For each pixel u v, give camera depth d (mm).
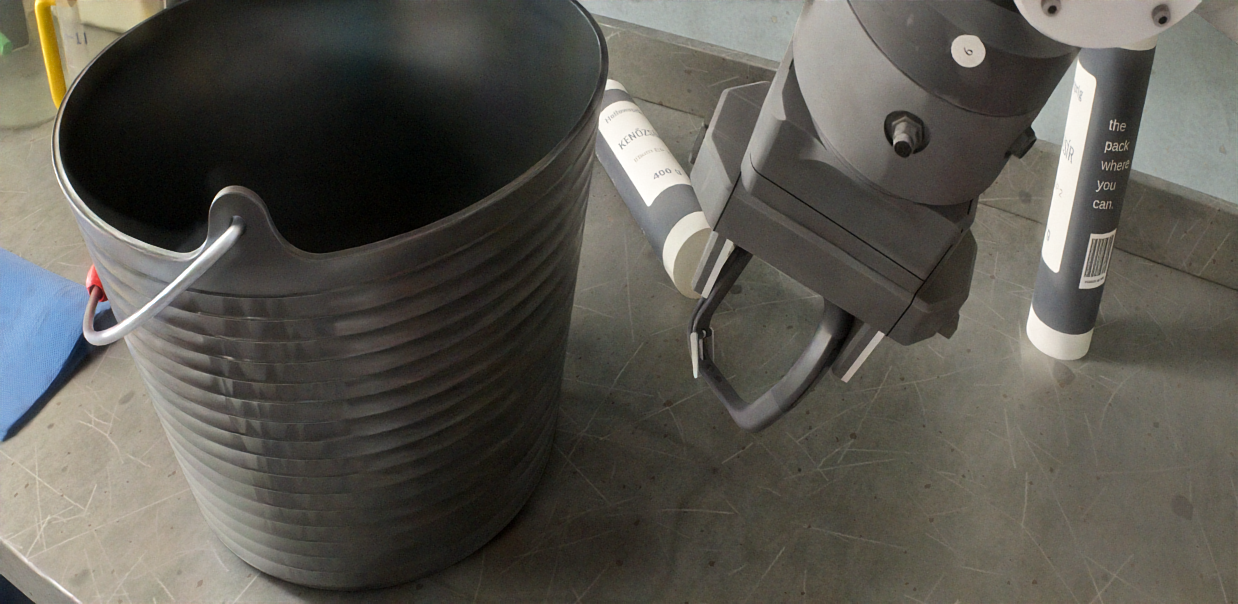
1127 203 900
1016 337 830
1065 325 796
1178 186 881
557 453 736
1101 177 735
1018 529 684
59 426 743
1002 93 325
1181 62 842
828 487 714
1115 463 727
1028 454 735
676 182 880
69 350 786
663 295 866
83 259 898
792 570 662
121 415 754
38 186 988
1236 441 741
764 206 421
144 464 719
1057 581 651
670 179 884
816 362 484
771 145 400
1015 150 355
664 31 1076
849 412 767
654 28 1083
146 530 675
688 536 683
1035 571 658
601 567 664
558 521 691
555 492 710
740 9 1028
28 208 959
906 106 338
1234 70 821
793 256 430
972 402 775
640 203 892
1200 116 852
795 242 425
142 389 775
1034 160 928
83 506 687
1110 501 701
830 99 360
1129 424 756
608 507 701
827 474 723
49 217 948
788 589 652
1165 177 890
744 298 864
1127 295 872
